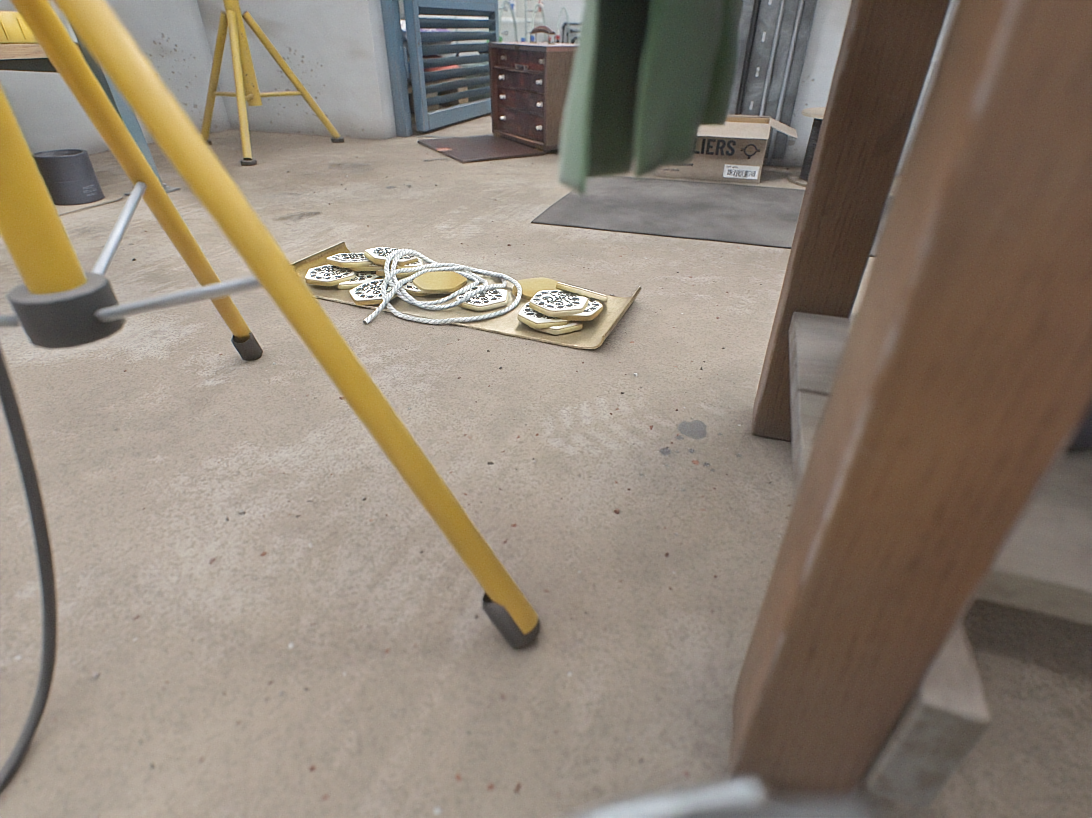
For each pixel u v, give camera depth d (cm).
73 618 43.6
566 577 47.1
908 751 27.2
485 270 104.2
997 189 15.7
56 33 40.7
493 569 39.2
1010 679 40.0
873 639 25.0
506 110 221.8
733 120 175.7
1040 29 13.9
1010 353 17.6
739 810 9.8
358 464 59.0
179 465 58.7
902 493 21.1
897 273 18.9
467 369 75.6
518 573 47.4
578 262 110.3
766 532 51.4
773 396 60.6
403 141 224.5
